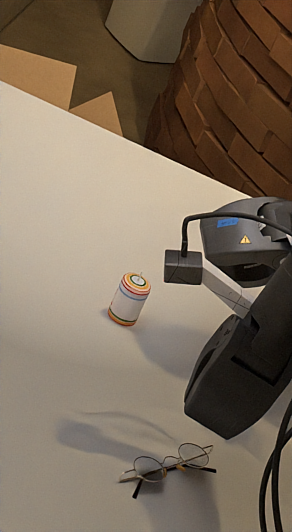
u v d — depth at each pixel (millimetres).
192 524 1546
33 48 4585
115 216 2078
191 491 1594
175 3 4736
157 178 2234
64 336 1764
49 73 3876
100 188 2135
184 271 1552
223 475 1641
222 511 1584
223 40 3827
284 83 3563
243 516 1590
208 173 3758
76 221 2023
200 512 1568
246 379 1537
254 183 3627
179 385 1765
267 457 1703
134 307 1824
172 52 4857
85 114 3805
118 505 1528
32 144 2177
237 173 3650
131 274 1839
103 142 2274
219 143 3761
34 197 2038
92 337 1785
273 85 3599
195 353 1841
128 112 4430
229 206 1789
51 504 1490
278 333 1528
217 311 1953
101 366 1738
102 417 1651
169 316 1895
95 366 1734
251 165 3623
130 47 4830
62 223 2003
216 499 1598
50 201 2045
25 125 2224
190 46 4077
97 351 1763
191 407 1553
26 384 1652
